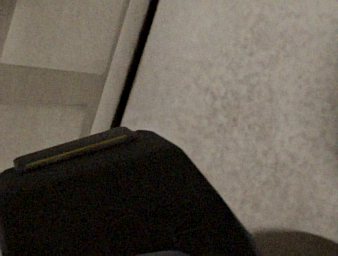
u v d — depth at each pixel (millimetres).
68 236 108
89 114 453
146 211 110
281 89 444
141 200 113
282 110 444
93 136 151
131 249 104
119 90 474
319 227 442
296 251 446
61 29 366
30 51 342
